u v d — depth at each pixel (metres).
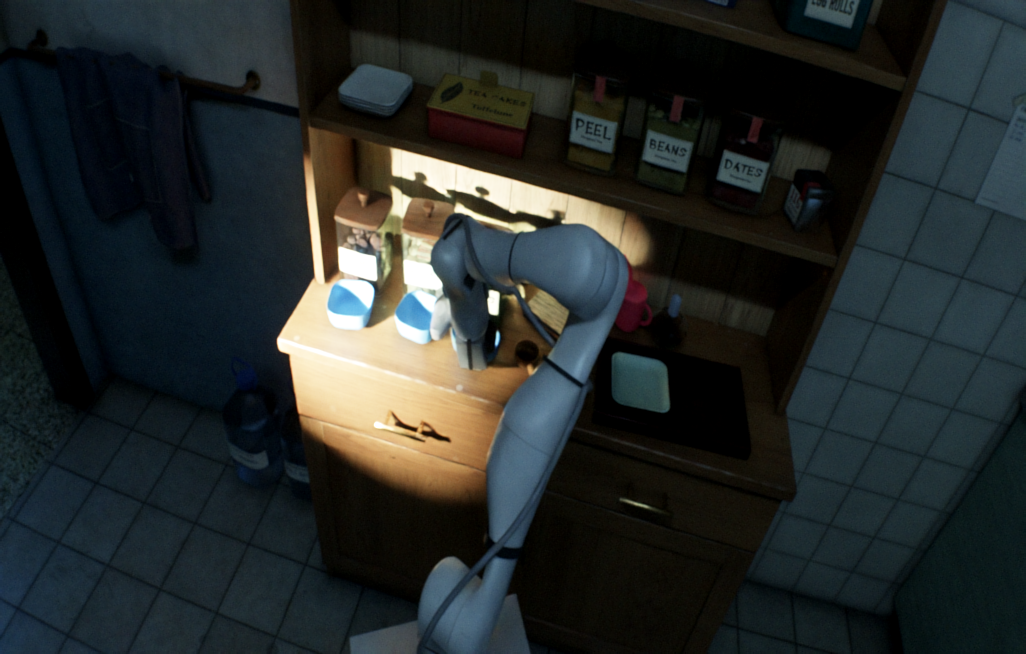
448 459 1.458
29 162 1.736
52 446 2.022
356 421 1.450
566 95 1.341
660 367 1.403
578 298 0.801
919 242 1.339
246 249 1.784
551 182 1.211
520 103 1.264
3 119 1.613
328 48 1.282
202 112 1.574
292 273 1.794
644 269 1.520
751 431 1.341
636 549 1.485
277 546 1.927
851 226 1.122
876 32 1.105
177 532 1.905
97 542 1.838
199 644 1.703
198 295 1.927
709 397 1.380
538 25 1.277
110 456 2.035
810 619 1.984
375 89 1.309
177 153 1.551
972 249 1.317
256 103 1.529
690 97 1.125
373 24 1.348
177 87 1.460
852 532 1.841
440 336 1.195
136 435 2.104
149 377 2.206
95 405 2.155
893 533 1.808
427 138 1.248
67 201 1.845
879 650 1.935
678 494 1.346
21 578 1.721
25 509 1.861
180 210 1.630
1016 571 1.398
